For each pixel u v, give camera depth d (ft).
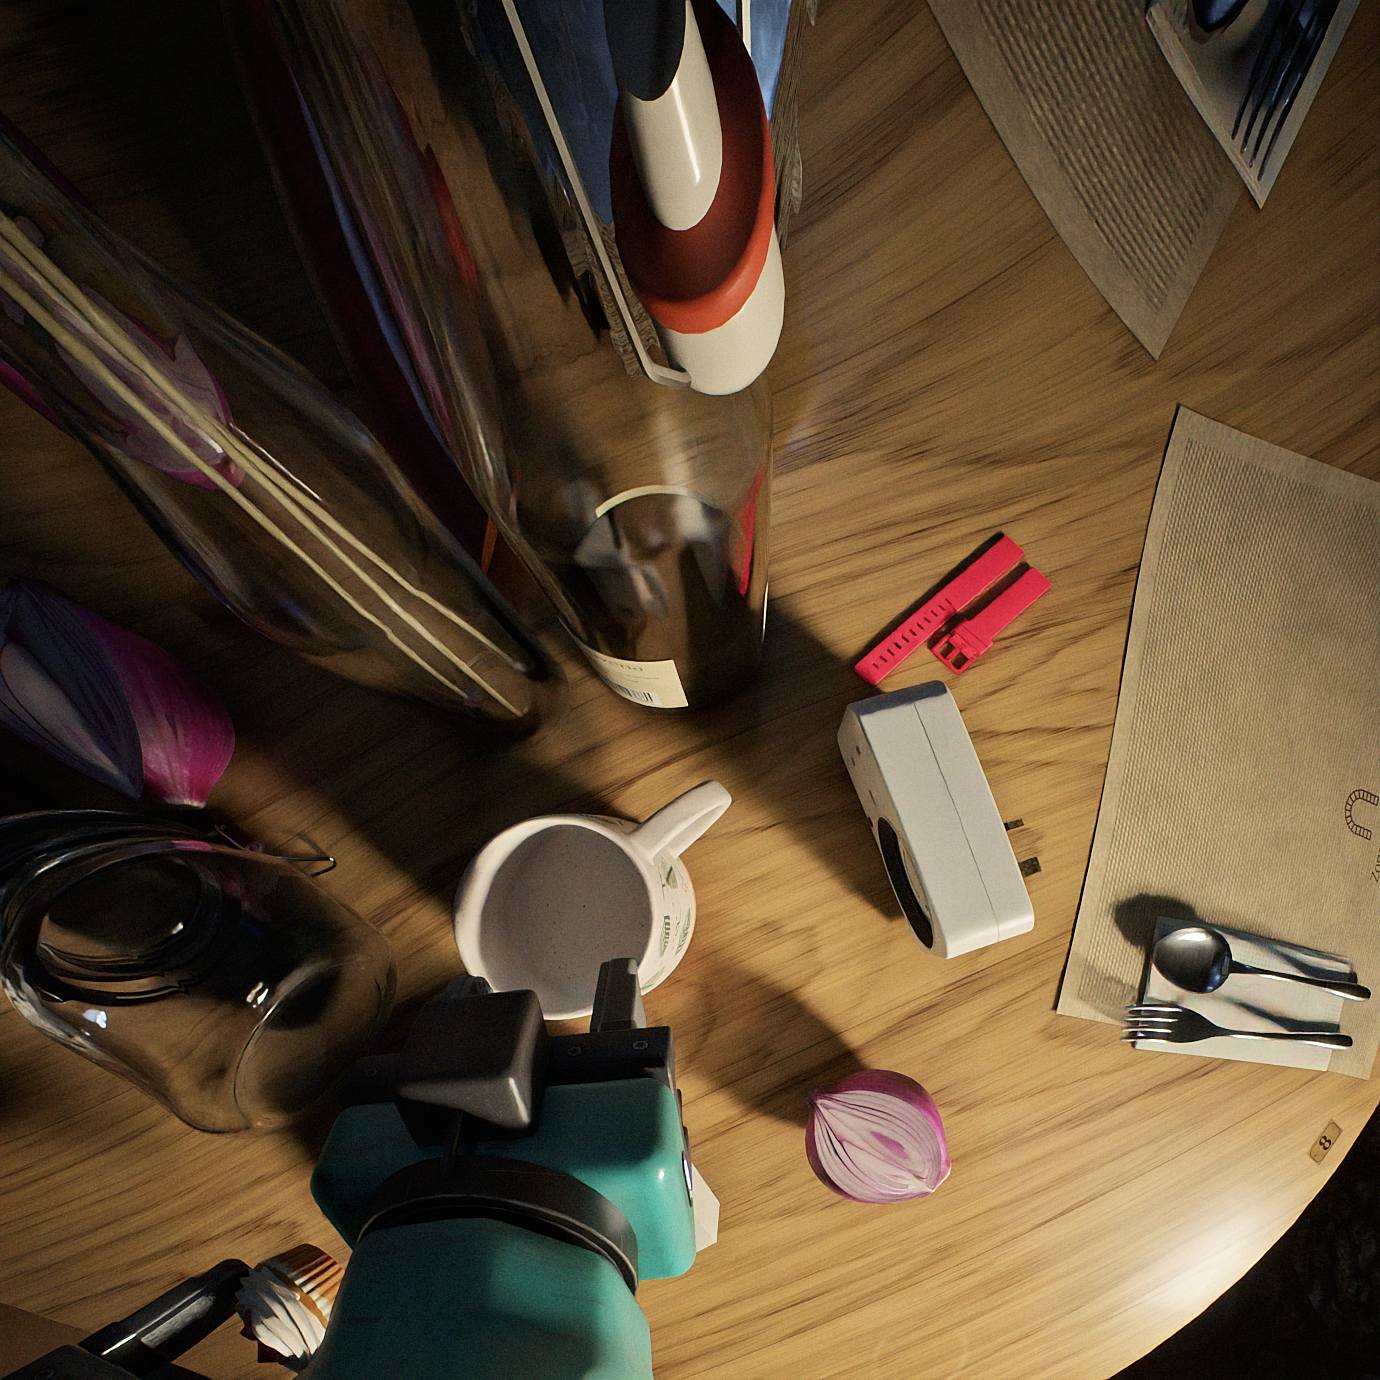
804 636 1.022
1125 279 0.906
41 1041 1.028
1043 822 1.169
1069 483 0.976
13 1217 1.117
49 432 0.820
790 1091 1.257
